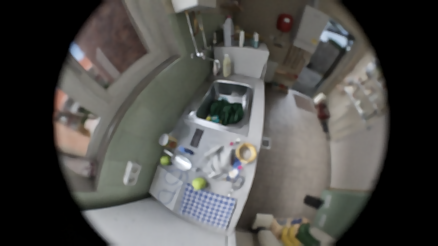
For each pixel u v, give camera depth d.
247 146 0.456
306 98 1.722
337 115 0.918
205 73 0.781
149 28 0.201
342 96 0.759
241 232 0.566
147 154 0.360
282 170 1.045
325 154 0.966
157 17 0.185
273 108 1.633
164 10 0.158
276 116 1.534
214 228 0.238
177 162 0.430
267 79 1.823
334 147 0.870
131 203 0.175
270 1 0.438
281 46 0.994
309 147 1.129
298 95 1.786
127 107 0.228
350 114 0.560
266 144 1.364
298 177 0.923
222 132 0.518
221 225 0.244
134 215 0.126
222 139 0.496
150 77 0.302
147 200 0.275
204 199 0.329
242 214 0.784
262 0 0.470
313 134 1.234
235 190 0.351
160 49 0.333
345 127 0.669
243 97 0.854
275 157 1.169
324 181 0.712
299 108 1.582
